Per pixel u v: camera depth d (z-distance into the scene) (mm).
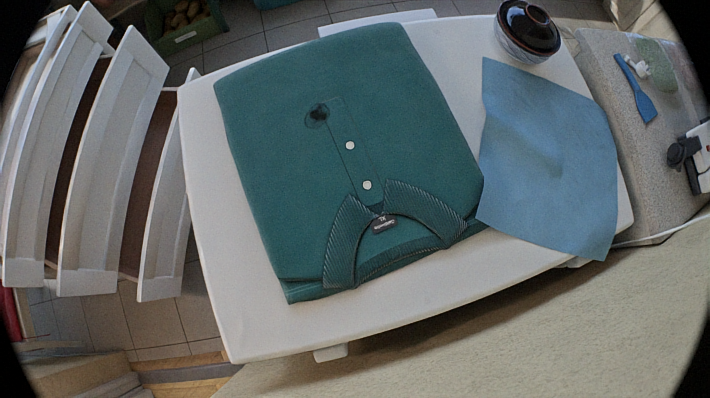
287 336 442
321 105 462
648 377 153
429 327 624
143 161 1169
